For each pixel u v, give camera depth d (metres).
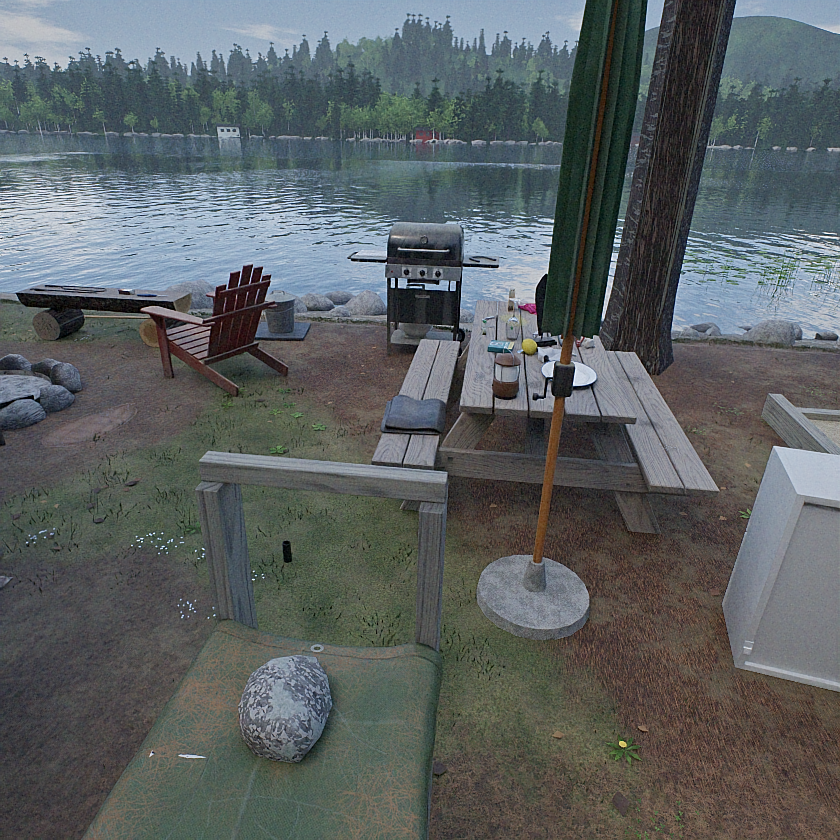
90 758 1.844
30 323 5.934
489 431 3.951
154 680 2.110
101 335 5.633
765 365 5.234
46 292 5.345
